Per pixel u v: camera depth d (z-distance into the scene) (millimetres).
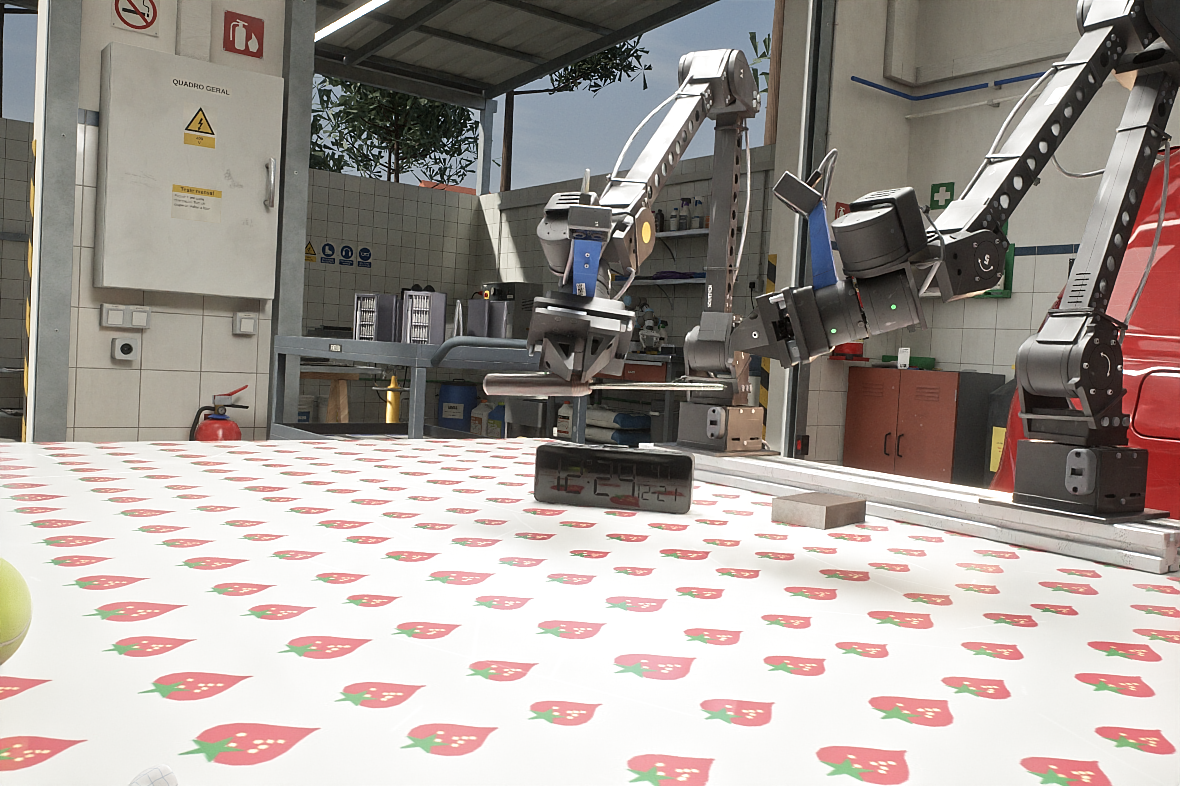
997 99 5396
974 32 5591
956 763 459
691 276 7126
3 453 1330
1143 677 609
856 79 5468
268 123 3430
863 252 863
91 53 3221
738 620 689
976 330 5541
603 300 1017
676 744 463
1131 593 849
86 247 3250
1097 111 5034
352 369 5017
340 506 1062
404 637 606
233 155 3365
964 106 5551
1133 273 1962
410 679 531
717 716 502
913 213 872
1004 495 1159
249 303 3585
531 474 1421
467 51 9144
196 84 3277
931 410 5236
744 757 452
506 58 9225
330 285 8994
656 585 780
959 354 5621
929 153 5805
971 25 5607
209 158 3318
